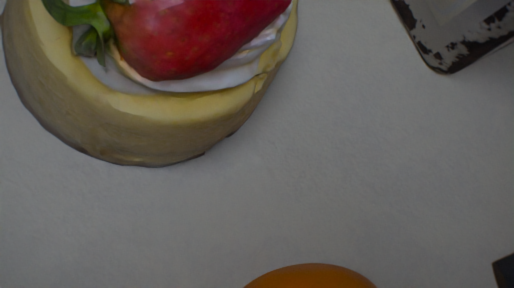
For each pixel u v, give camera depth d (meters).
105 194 0.296
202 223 0.302
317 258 0.310
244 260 0.303
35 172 0.292
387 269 0.315
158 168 0.302
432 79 0.334
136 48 0.247
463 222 0.326
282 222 0.309
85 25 0.259
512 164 0.335
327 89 0.323
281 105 0.317
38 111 0.288
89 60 0.260
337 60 0.326
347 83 0.325
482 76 0.339
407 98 0.330
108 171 0.298
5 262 0.284
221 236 0.303
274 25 0.266
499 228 0.329
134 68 0.254
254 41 0.263
